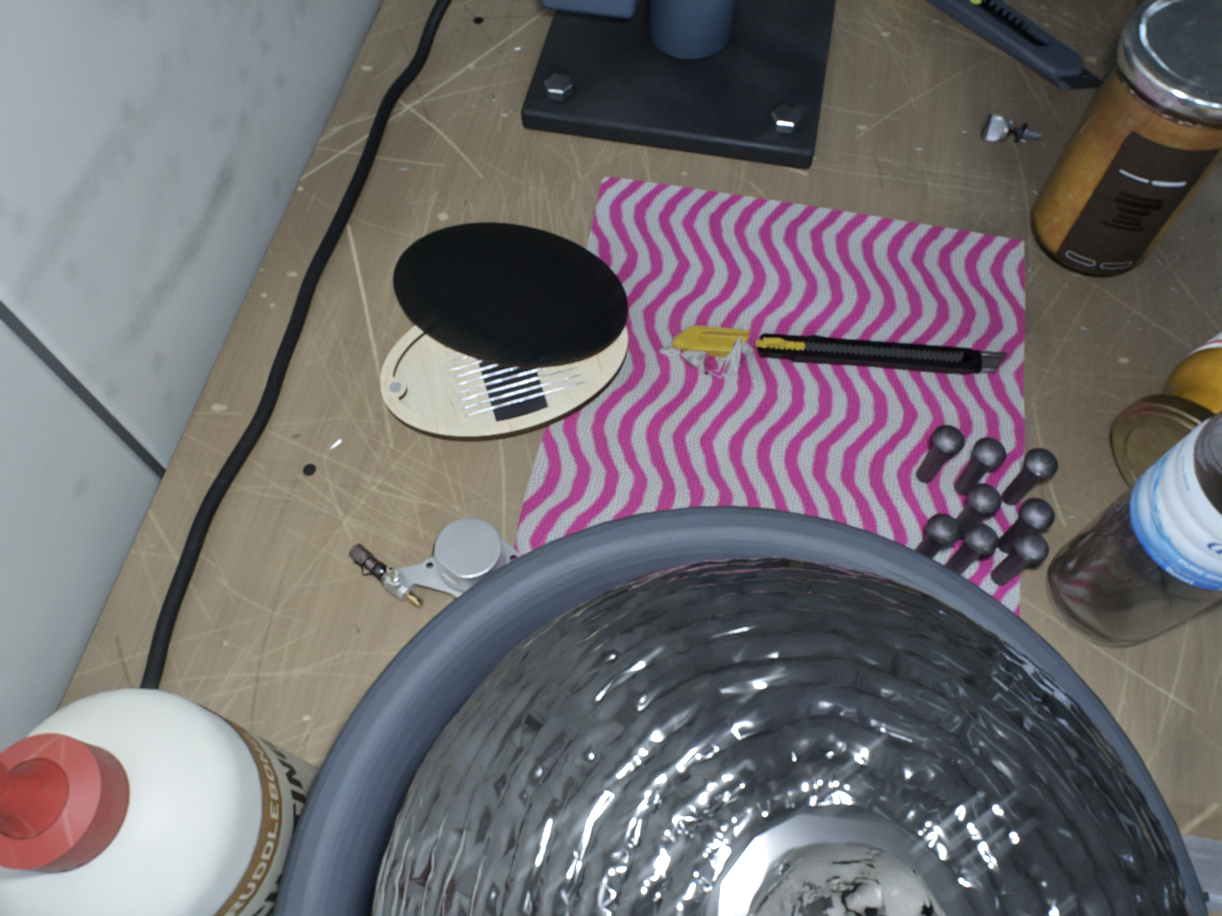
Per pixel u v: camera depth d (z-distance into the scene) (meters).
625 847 0.151
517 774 0.169
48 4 0.323
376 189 0.502
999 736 0.166
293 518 0.418
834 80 0.536
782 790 0.150
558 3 0.483
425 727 0.286
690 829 0.150
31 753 0.209
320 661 0.389
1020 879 0.146
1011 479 0.422
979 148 0.512
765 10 0.542
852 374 0.447
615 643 0.185
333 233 0.481
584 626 0.198
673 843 0.150
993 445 0.384
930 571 0.298
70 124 0.345
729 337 0.456
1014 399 0.441
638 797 0.155
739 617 0.182
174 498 0.423
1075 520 0.414
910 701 0.164
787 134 0.499
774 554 0.305
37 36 0.321
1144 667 0.385
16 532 0.356
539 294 0.457
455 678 0.290
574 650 0.190
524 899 0.154
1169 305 0.465
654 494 0.421
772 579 0.197
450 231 0.476
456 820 0.176
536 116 0.509
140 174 0.390
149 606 0.400
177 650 0.392
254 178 0.481
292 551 0.411
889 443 0.431
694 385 0.445
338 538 0.414
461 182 0.504
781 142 0.496
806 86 0.514
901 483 0.422
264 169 0.489
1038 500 0.374
